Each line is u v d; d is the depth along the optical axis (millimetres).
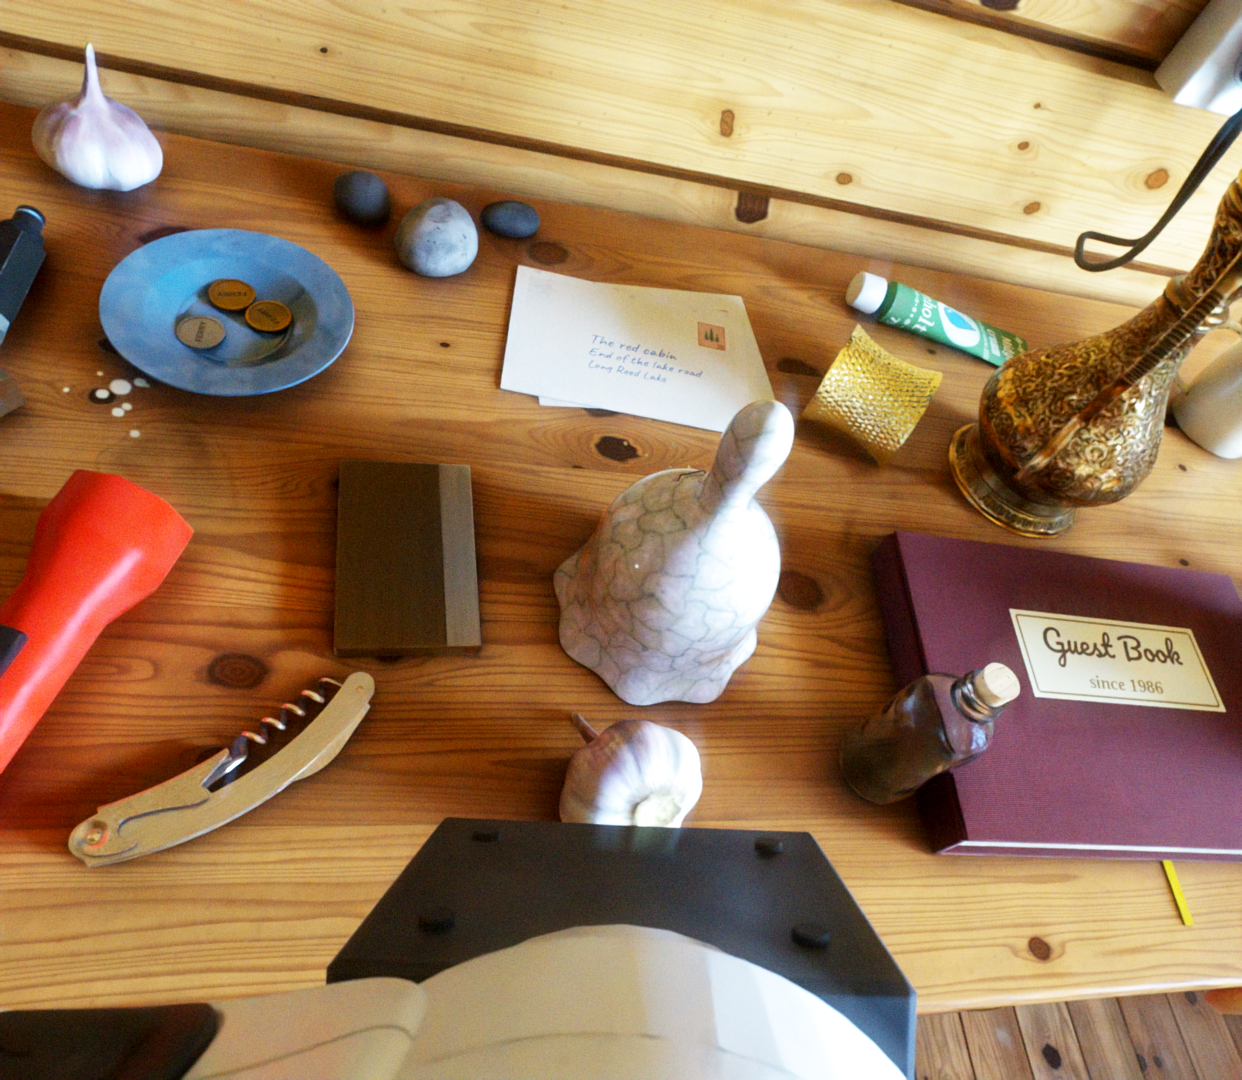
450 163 561
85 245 446
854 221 633
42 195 456
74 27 473
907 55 527
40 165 467
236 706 343
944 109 560
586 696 387
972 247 661
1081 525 540
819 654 433
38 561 314
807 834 198
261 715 344
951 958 367
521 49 504
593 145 561
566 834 191
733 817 375
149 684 338
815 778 396
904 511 504
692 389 508
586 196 592
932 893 381
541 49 505
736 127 559
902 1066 124
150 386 411
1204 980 394
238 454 405
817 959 133
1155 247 675
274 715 345
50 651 304
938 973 362
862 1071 86
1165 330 427
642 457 471
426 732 358
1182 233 666
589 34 500
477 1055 76
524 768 362
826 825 384
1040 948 380
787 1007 91
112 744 323
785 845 189
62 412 391
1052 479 472
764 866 175
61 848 301
